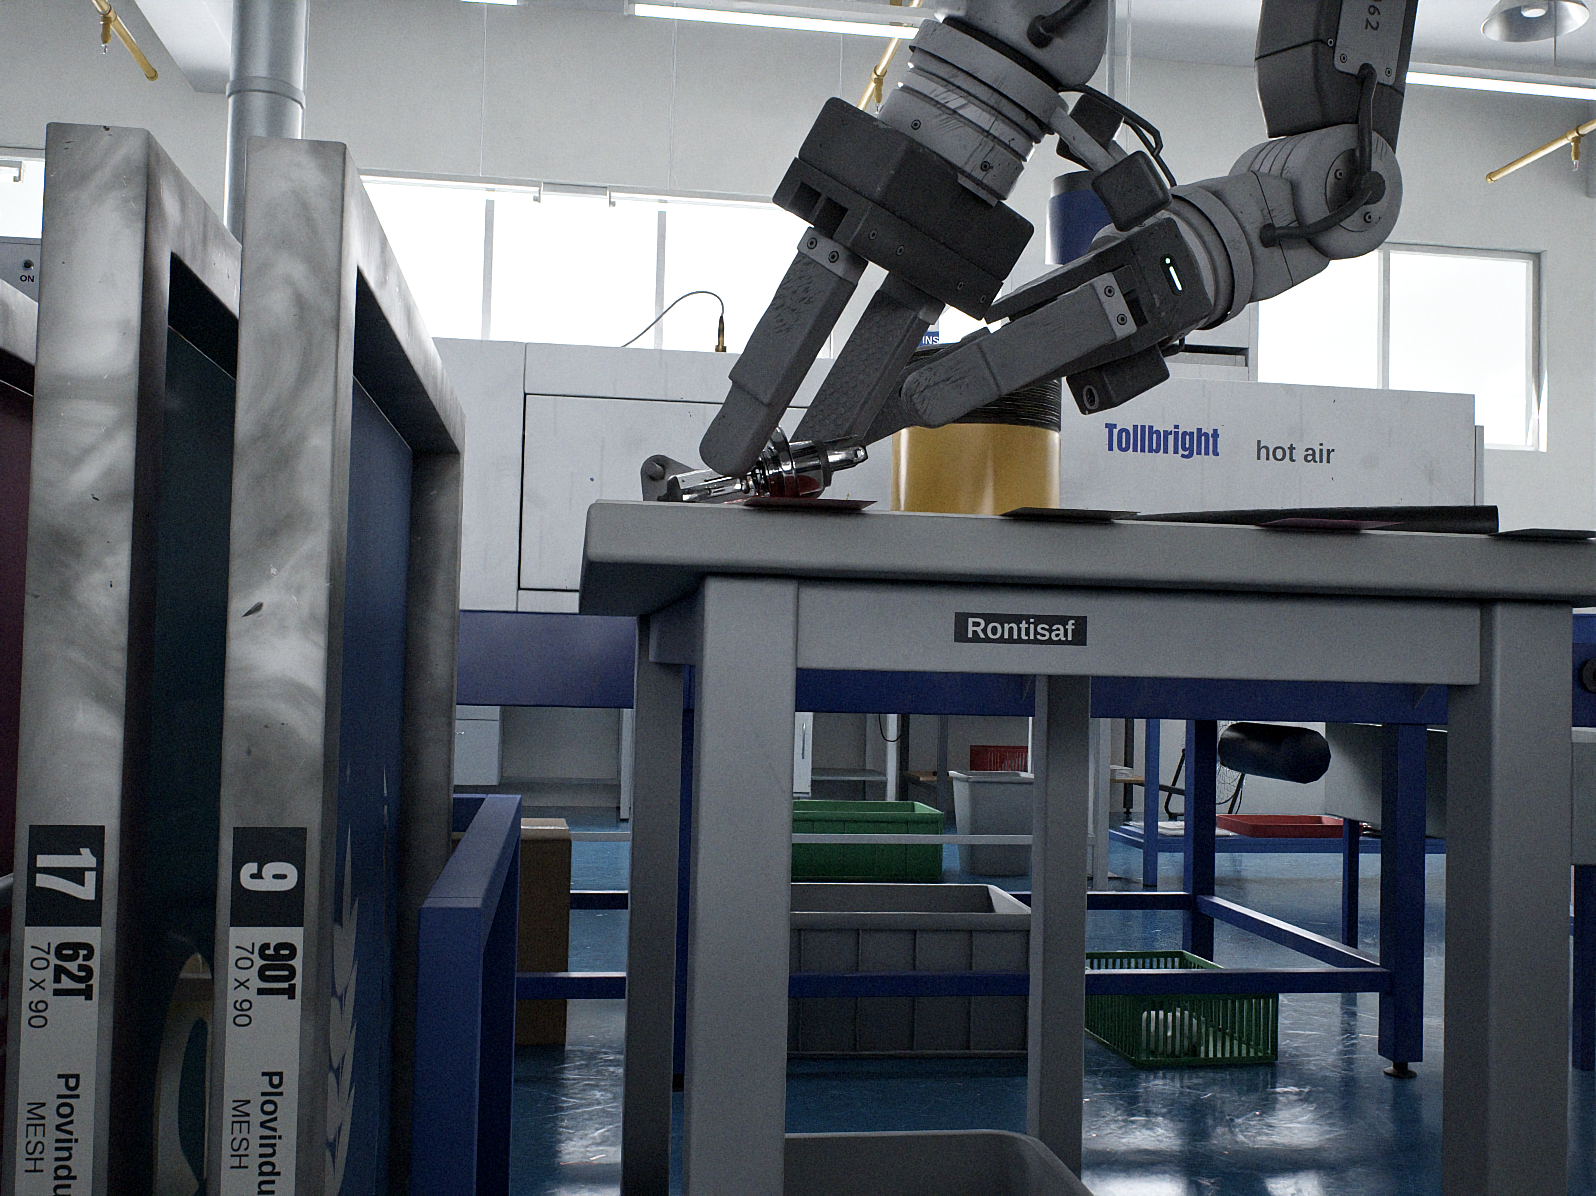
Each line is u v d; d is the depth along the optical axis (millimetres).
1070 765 1346
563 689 2636
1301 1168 2346
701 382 2688
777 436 656
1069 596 676
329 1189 917
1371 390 2875
